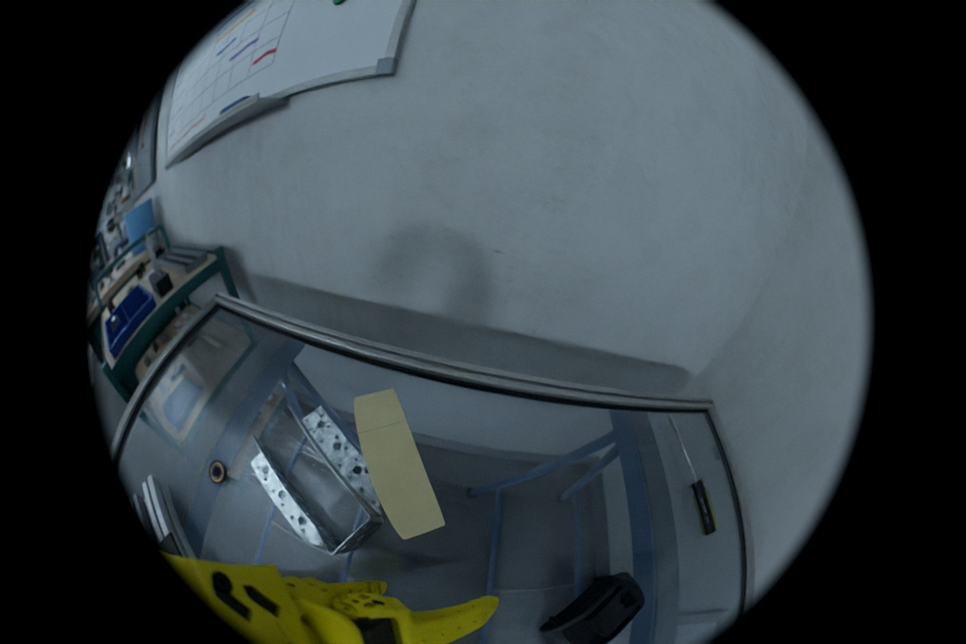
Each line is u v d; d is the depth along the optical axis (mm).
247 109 152
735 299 358
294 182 318
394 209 356
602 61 167
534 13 127
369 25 131
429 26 153
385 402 161
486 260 402
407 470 125
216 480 111
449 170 312
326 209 357
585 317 452
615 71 172
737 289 342
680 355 489
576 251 371
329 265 435
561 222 344
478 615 52
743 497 166
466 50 185
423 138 281
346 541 107
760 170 165
